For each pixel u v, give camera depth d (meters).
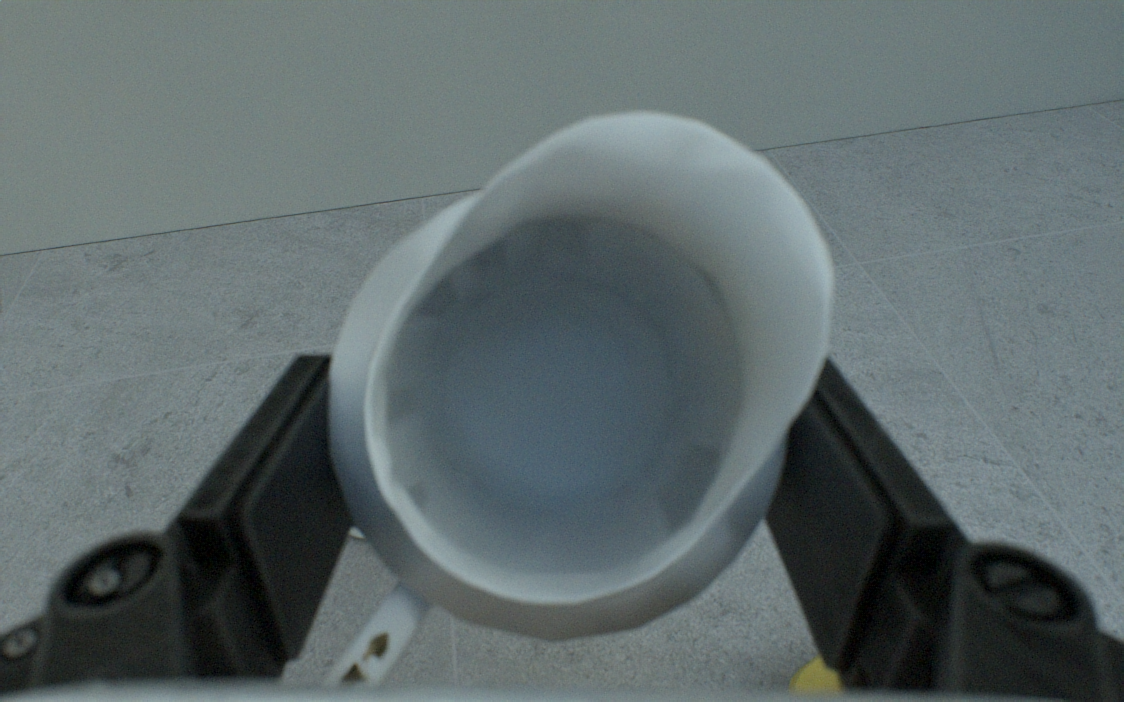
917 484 0.072
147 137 0.473
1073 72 0.573
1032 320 0.422
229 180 0.510
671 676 0.287
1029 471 0.348
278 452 0.081
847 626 0.078
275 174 0.513
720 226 0.080
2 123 0.448
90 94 0.443
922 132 0.585
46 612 0.061
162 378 0.425
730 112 0.543
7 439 0.397
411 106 0.490
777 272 0.077
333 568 0.100
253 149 0.494
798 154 0.570
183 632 0.061
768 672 0.287
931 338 0.416
